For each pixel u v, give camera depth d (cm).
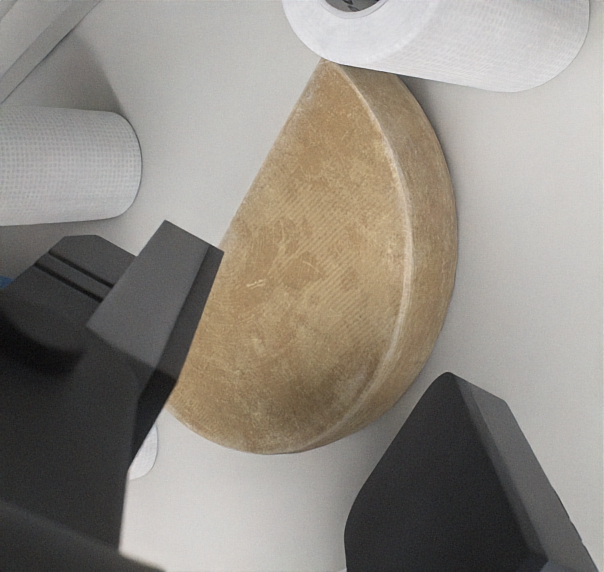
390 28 17.0
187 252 7.8
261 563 30.7
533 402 23.6
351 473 27.8
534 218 23.3
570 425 22.9
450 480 7.4
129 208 34.3
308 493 29.0
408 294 22.8
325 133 24.0
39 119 30.6
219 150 30.9
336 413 24.6
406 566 7.2
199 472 32.5
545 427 23.4
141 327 5.7
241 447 27.2
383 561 7.7
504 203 23.9
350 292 23.9
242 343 26.6
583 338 22.6
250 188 25.9
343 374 24.3
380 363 23.5
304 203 24.6
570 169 22.6
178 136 32.3
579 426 22.7
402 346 23.4
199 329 27.8
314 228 24.5
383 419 26.9
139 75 33.6
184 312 6.3
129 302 5.9
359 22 17.5
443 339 25.4
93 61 35.5
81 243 7.7
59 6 40.4
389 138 22.8
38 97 38.3
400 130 23.2
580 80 22.2
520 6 18.8
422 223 22.9
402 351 23.6
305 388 25.2
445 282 24.0
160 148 32.9
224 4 30.4
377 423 27.0
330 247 24.2
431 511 7.4
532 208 23.4
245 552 31.2
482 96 24.2
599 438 22.3
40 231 38.6
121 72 34.3
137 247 34.1
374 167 23.1
